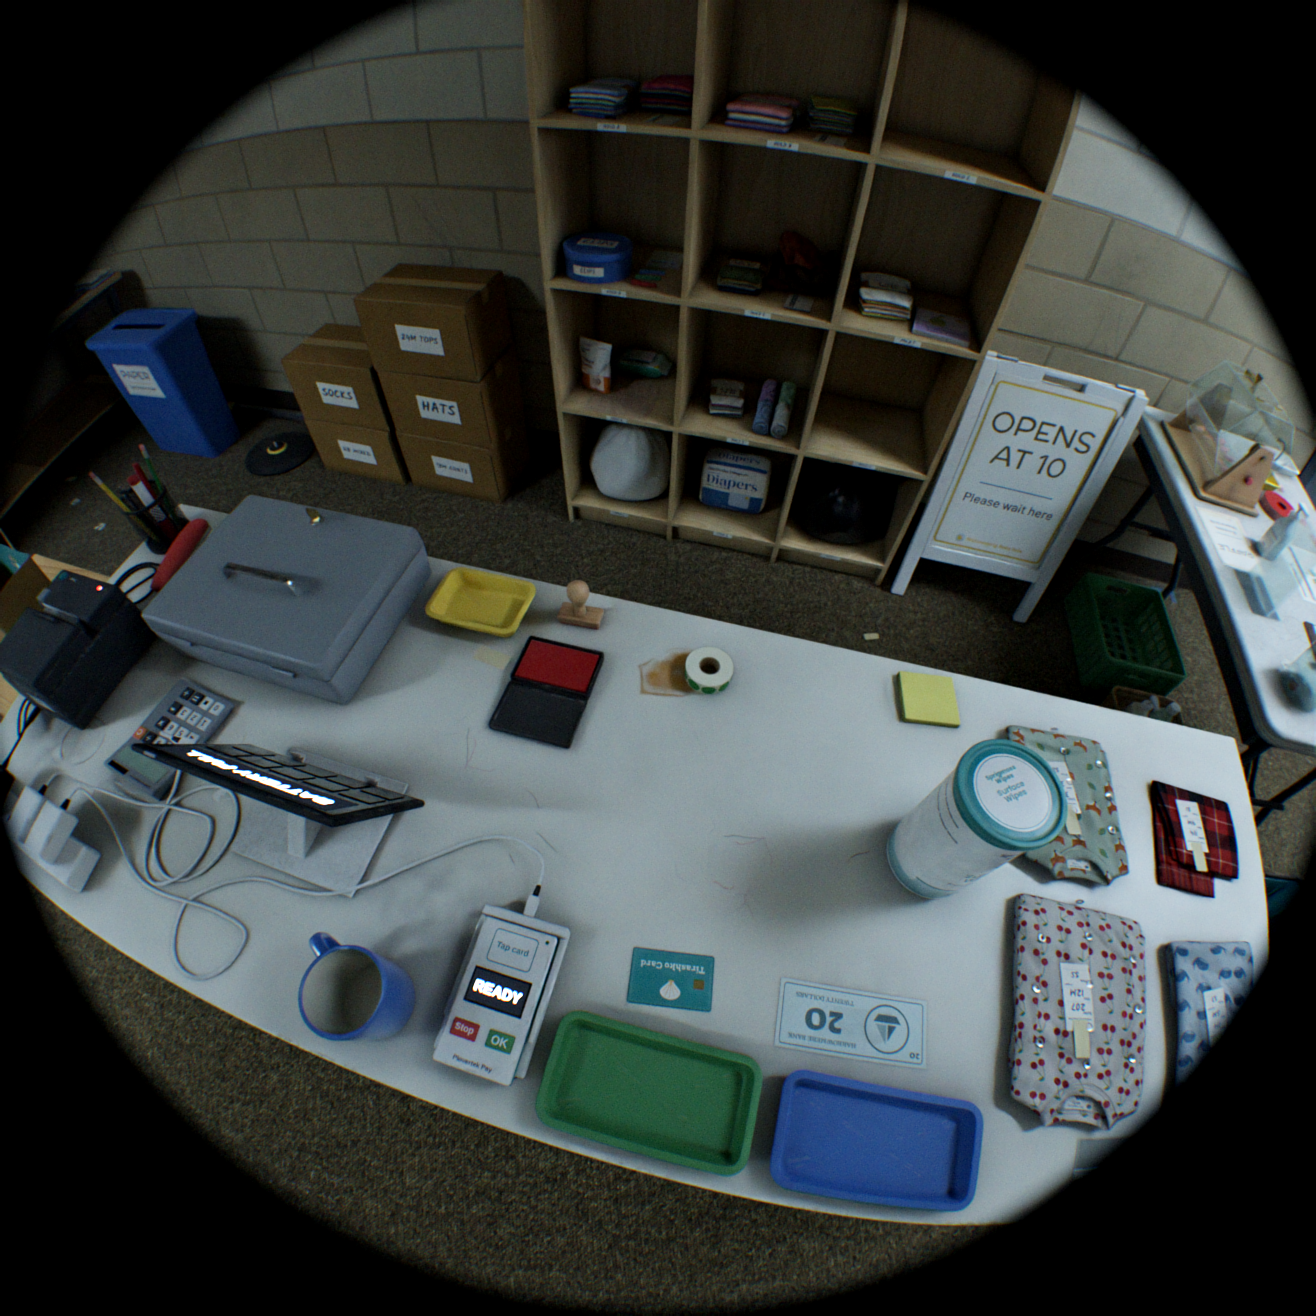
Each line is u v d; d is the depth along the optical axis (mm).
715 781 723
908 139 1325
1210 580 1252
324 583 765
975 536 1932
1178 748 769
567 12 1214
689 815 697
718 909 635
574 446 2114
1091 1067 519
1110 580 2014
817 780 729
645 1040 546
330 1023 504
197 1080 1149
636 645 841
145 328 2235
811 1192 463
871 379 1942
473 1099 516
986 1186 473
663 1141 500
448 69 1491
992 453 1751
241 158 1782
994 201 1440
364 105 1604
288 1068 1201
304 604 743
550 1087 514
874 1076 539
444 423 2098
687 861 665
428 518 2285
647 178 1624
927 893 633
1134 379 1707
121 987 1246
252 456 2458
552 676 788
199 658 781
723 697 795
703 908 635
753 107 1211
